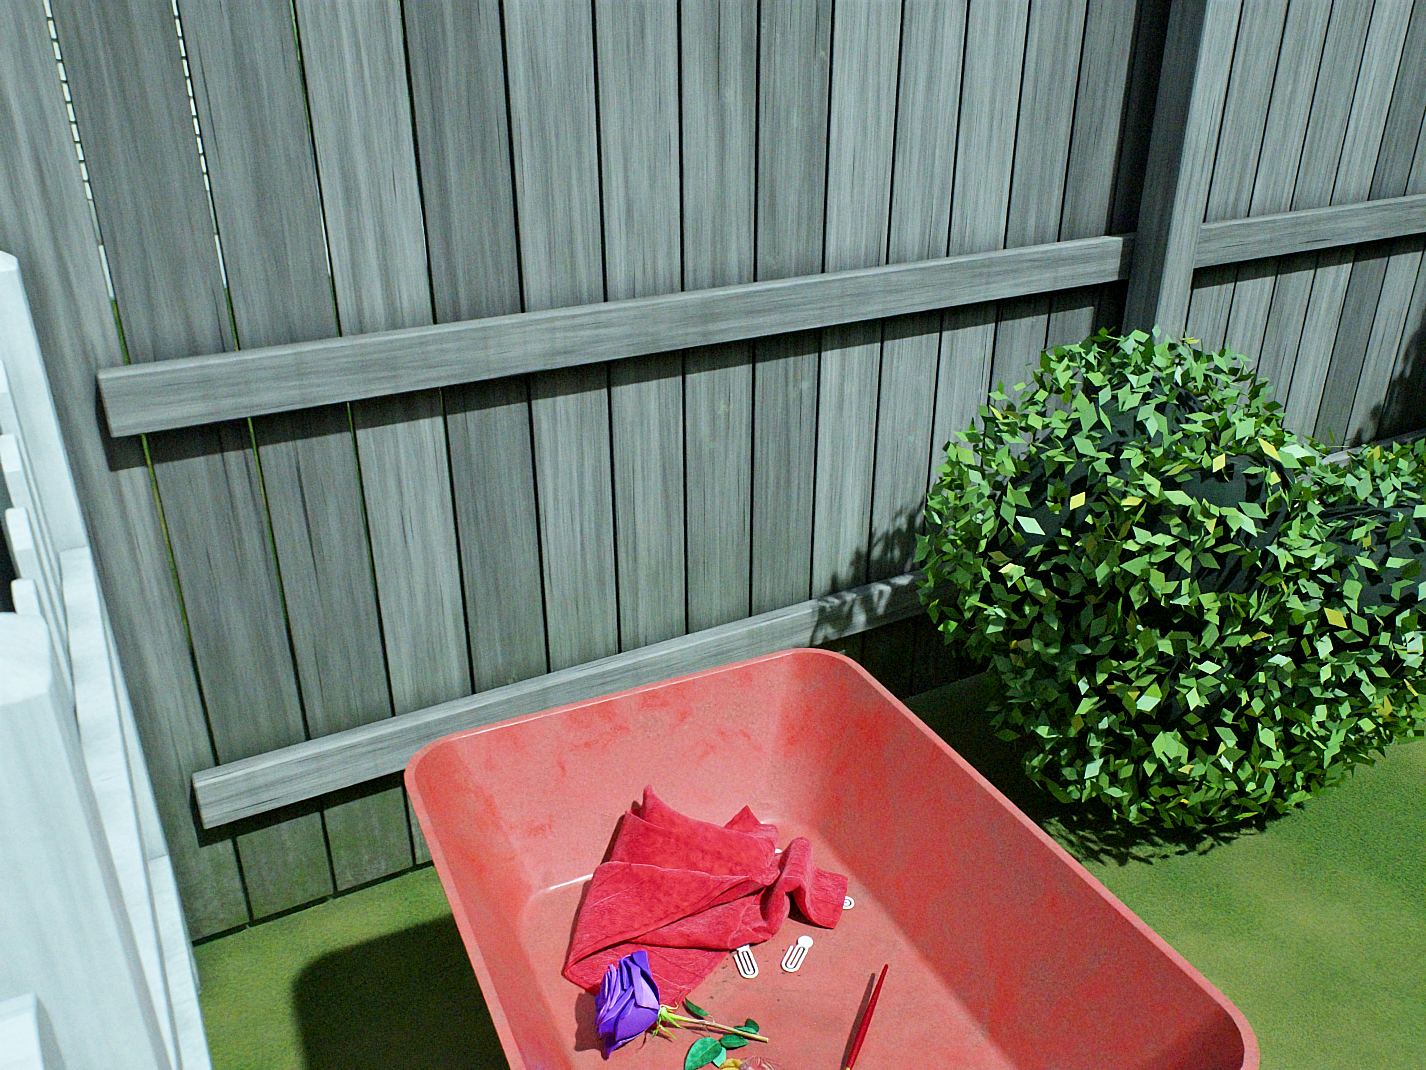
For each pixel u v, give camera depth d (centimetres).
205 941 199.1
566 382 190.3
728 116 186.8
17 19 137.3
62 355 152.8
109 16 141.6
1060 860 123.7
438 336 172.8
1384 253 286.8
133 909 93.4
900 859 144.1
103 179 147.7
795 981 135.0
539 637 206.4
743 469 214.7
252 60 150.9
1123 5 217.8
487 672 203.8
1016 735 213.3
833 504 228.8
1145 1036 111.8
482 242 174.7
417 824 208.5
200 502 168.6
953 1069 124.0
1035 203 225.3
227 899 195.2
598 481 200.3
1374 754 247.3
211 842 189.8
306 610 182.9
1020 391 242.5
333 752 190.3
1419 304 302.5
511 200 174.5
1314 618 189.5
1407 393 315.6
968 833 135.4
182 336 159.1
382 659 192.8
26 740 56.0
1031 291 228.2
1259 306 270.6
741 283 199.6
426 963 194.6
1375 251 284.7
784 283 199.6
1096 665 206.4
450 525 189.6
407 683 196.7
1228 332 268.6
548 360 183.0
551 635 207.5
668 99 180.7
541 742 147.7
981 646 214.4
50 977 61.2
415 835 209.2
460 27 161.8
